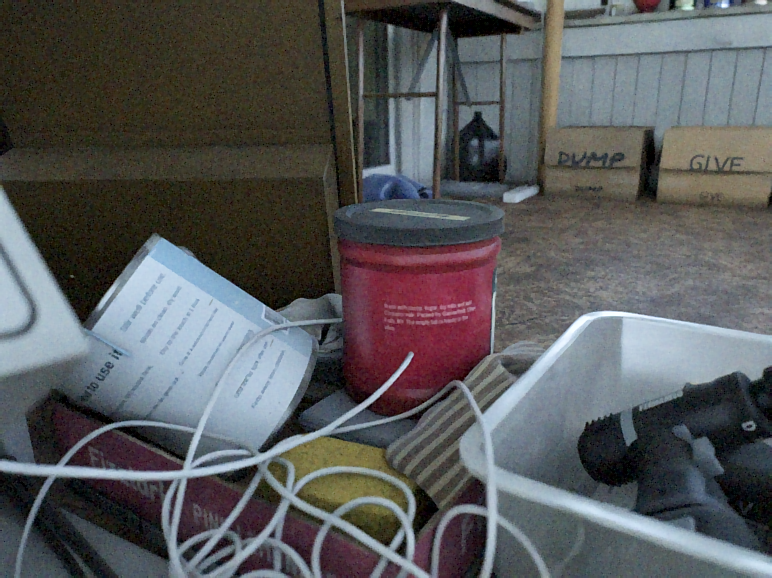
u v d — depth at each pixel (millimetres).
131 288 503
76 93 799
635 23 2466
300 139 821
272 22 733
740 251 1511
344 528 374
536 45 2676
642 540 371
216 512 457
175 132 825
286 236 792
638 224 1865
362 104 1988
